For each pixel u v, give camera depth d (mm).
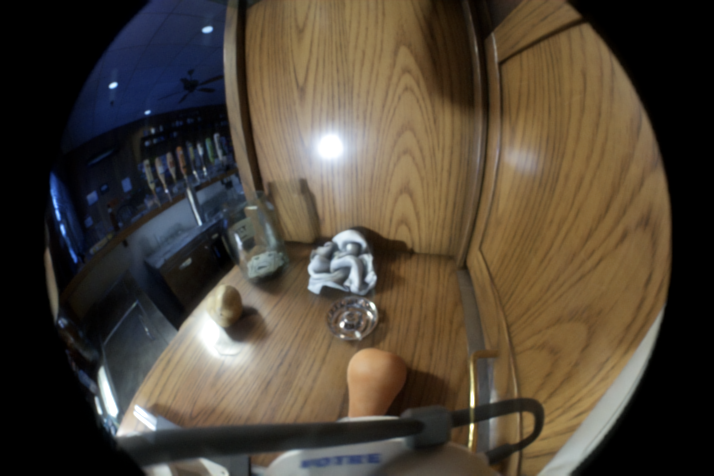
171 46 646
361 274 344
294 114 327
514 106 142
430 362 216
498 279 213
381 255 433
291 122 337
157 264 789
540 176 122
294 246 491
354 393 157
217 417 134
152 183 691
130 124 1533
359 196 393
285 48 244
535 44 56
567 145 75
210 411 138
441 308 293
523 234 160
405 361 224
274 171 409
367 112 298
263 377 204
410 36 197
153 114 2053
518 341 134
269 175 418
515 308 157
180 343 223
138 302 411
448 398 167
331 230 457
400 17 175
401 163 335
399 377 163
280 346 251
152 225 951
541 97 88
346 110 304
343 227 444
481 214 284
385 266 400
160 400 113
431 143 300
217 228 1212
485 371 178
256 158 401
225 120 4486
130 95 827
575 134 62
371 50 229
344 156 355
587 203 63
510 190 189
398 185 359
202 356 214
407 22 180
